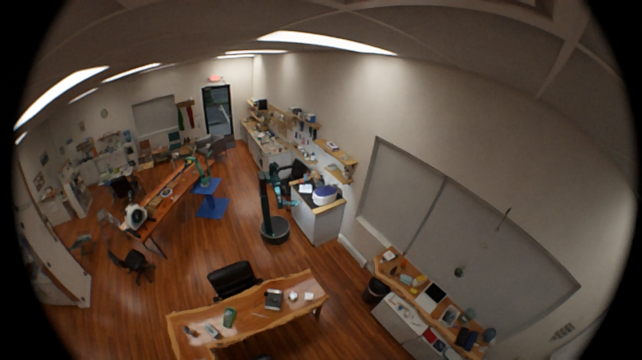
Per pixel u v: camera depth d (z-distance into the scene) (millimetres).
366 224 2787
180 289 2054
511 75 553
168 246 2625
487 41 339
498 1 128
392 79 1745
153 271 2114
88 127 2691
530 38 164
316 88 2898
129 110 3664
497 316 1117
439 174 1634
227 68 5113
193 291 2104
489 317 1206
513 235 1071
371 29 705
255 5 422
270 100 4747
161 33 475
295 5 448
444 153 1505
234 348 1573
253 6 430
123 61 726
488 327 1188
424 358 1390
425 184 1839
